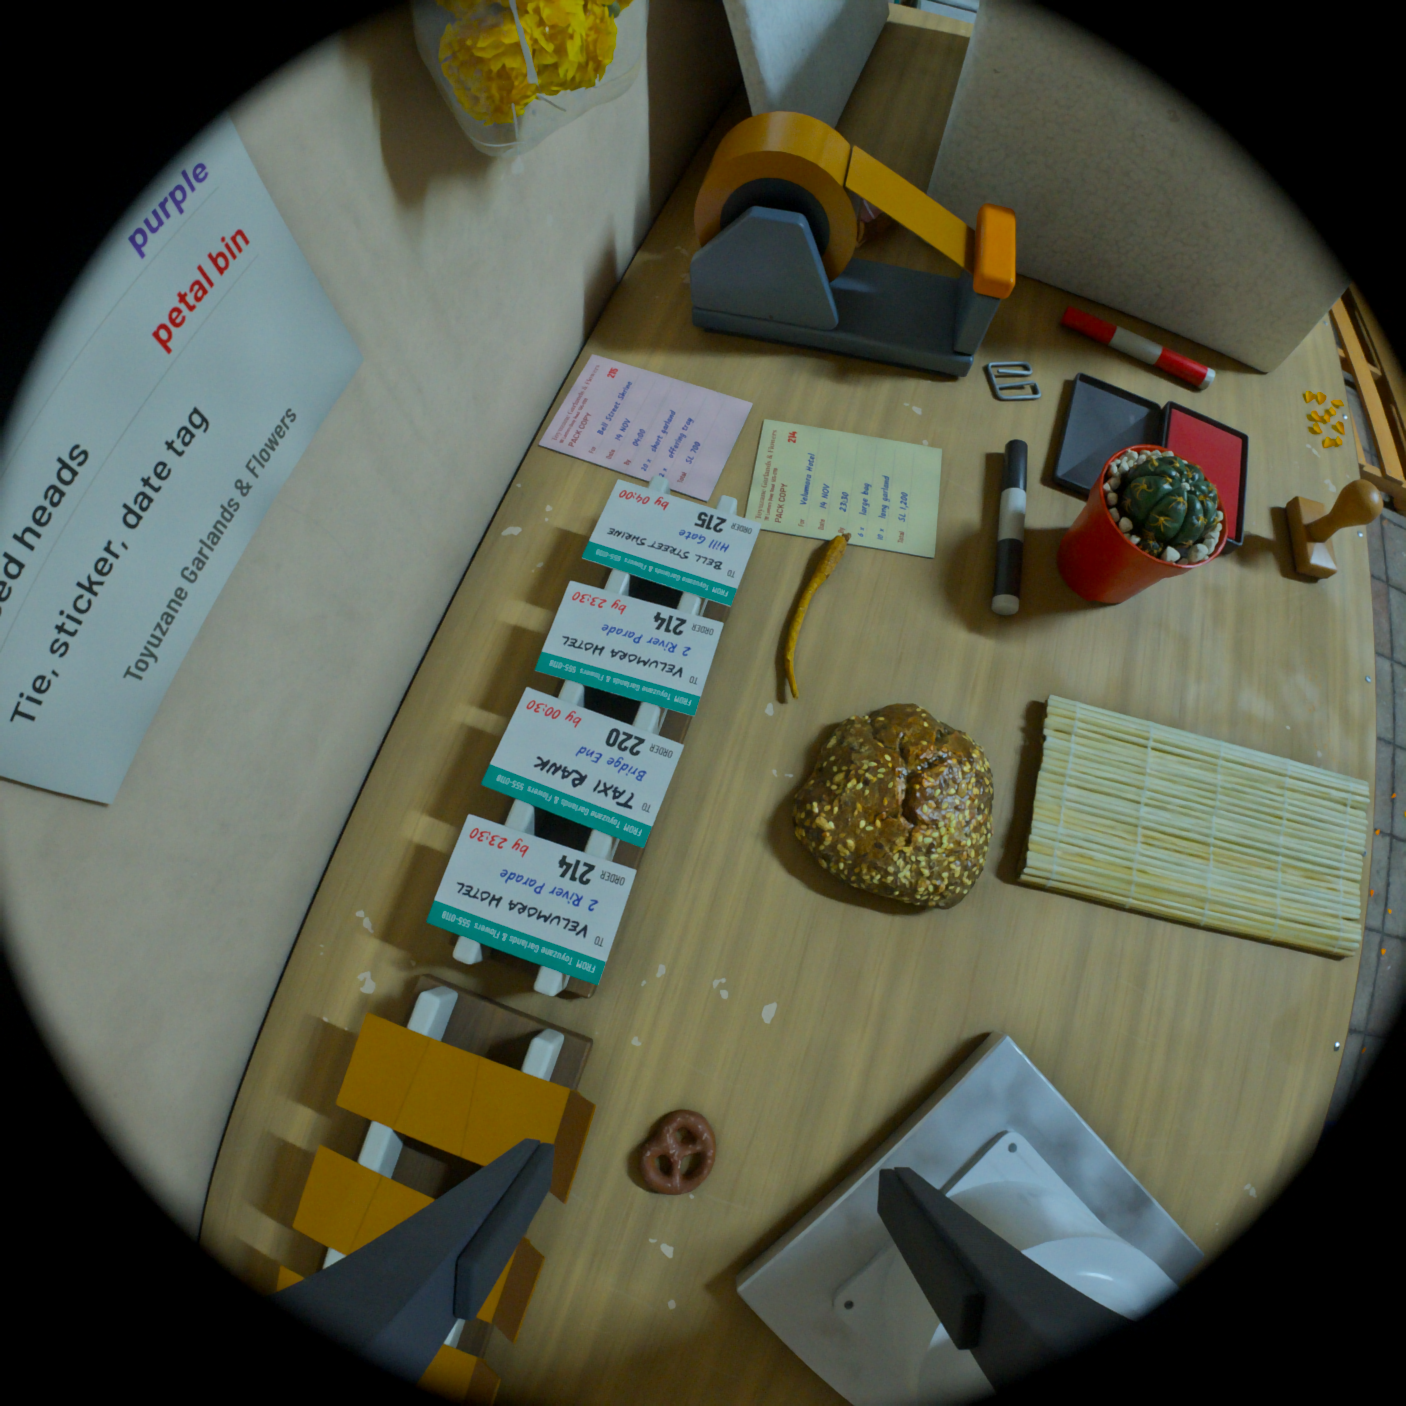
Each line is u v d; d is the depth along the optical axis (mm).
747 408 471
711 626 374
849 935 365
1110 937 364
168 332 182
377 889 369
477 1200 60
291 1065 338
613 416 468
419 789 388
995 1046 331
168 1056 275
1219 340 491
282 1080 336
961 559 437
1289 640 423
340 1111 332
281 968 357
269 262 209
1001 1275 50
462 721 401
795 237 402
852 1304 289
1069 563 420
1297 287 415
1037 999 354
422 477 357
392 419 316
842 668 413
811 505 447
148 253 162
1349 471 471
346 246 246
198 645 243
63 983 206
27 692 171
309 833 352
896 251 528
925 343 468
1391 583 1287
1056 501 453
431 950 360
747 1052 346
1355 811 376
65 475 164
